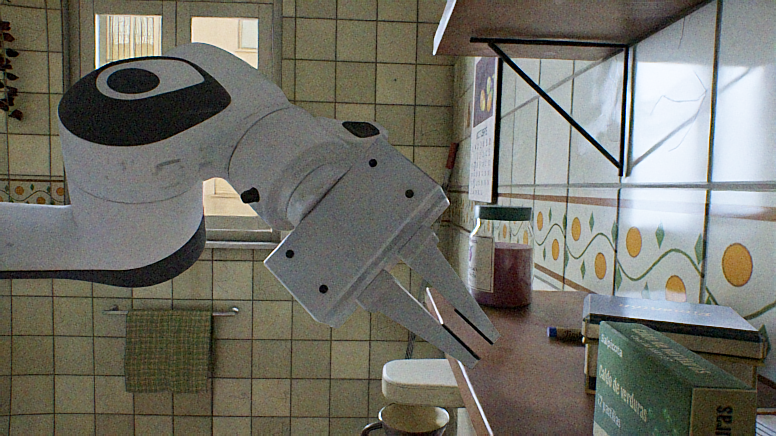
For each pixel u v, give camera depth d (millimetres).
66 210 400
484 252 513
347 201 354
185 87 341
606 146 574
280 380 1902
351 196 355
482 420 271
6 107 1740
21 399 1870
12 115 1758
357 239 344
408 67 1844
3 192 1820
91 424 1886
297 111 385
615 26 470
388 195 348
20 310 1849
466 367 342
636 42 513
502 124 1074
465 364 316
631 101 518
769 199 327
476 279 522
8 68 1733
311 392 1909
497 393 300
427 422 792
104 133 313
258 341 1888
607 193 567
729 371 272
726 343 270
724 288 369
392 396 713
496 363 352
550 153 764
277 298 1881
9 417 1875
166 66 356
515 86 979
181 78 350
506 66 1054
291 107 386
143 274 393
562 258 703
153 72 346
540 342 403
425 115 1858
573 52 563
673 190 439
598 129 597
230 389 1896
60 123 319
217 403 1898
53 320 1858
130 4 1828
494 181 1139
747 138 348
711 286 384
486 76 1201
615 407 224
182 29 1841
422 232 344
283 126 366
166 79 344
